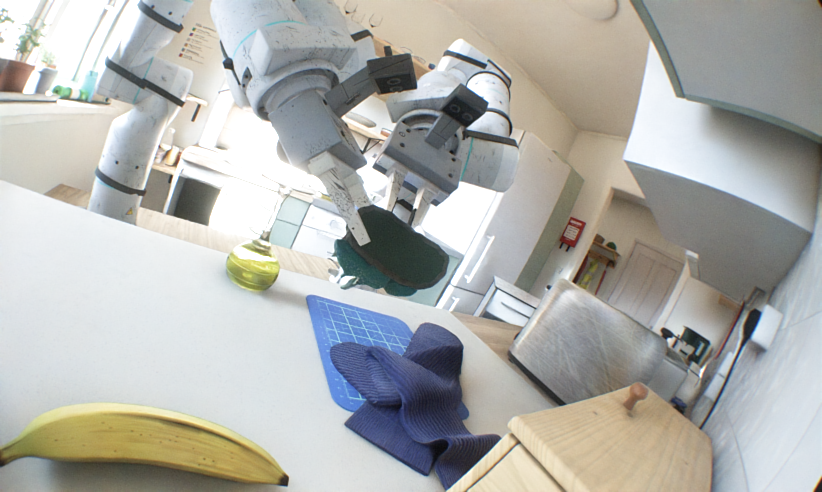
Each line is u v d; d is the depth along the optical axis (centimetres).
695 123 29.8
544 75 221.7
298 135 26.6
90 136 116.6
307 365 32.0
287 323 38.5
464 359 48.5
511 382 46.0
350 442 23.5
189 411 19.8
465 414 32.8
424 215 256.3
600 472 9.7
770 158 16.5
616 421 15.8
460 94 33.0
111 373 19.0
